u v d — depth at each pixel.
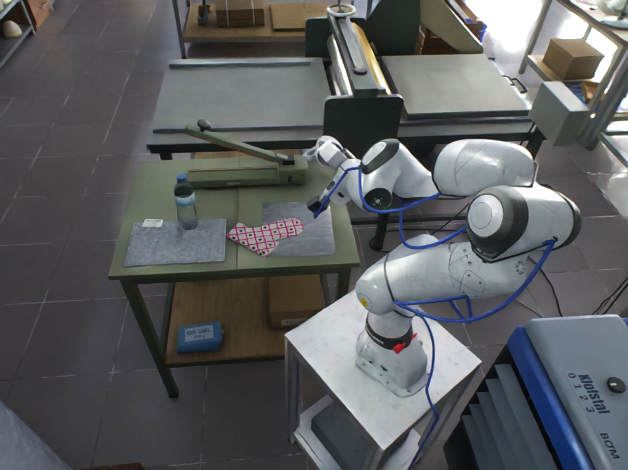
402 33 2.602
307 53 2.633
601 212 2.912
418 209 2.894
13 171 3.062
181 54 4.360
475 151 0.832
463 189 0.869
